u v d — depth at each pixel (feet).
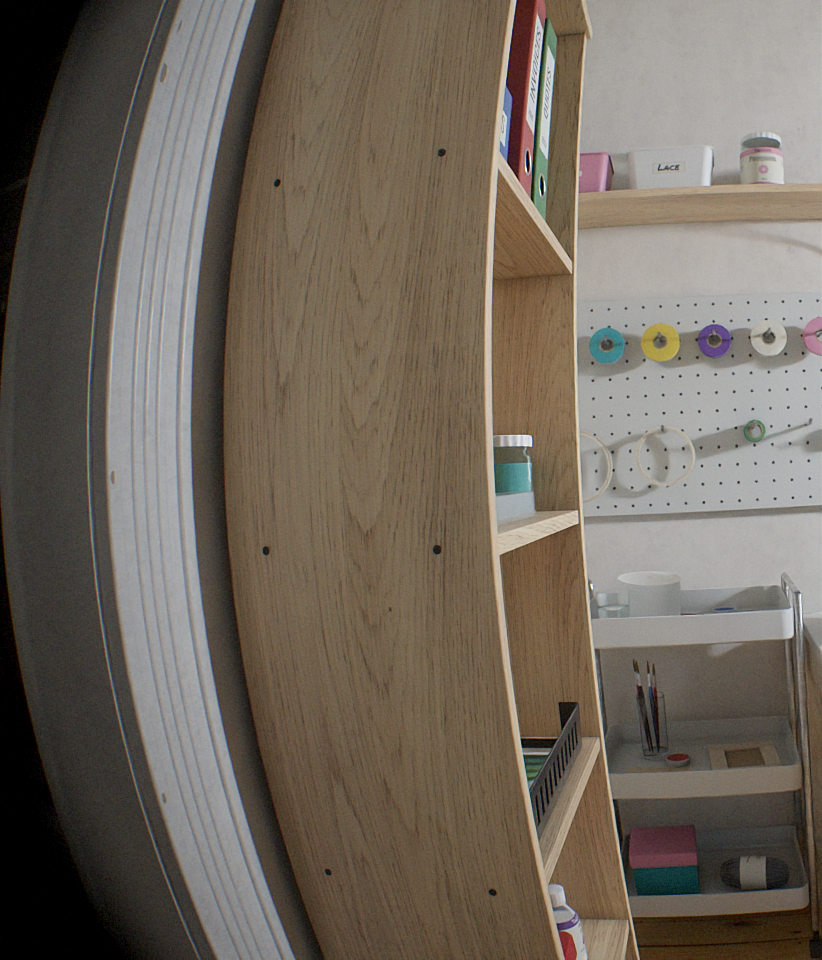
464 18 1.887
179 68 1.362
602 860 3.193
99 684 1.185
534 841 1.860
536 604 3.206
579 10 3.079
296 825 1.751
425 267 1.863
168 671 1.396
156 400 1.460
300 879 1.739
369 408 1.835
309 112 1.821
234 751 1.699
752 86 5.906
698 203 5.374
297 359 1.809
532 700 3.187
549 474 3.231
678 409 5.695
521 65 2.456
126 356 1.323
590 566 5.654
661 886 4.763
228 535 1.765
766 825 5.741
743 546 5.793
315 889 1.745
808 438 5.800
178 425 1.561
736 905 4.533
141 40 1.227
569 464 3.243
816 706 5.488
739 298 5.771
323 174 1.827
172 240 1.480
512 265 3.019
